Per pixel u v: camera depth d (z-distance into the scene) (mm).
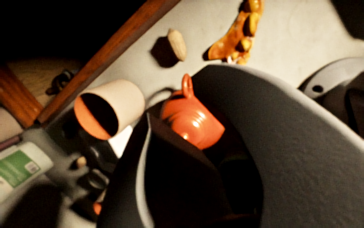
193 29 218
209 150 302
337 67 185
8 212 410
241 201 288
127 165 64
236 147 282
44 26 517
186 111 212
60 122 374
